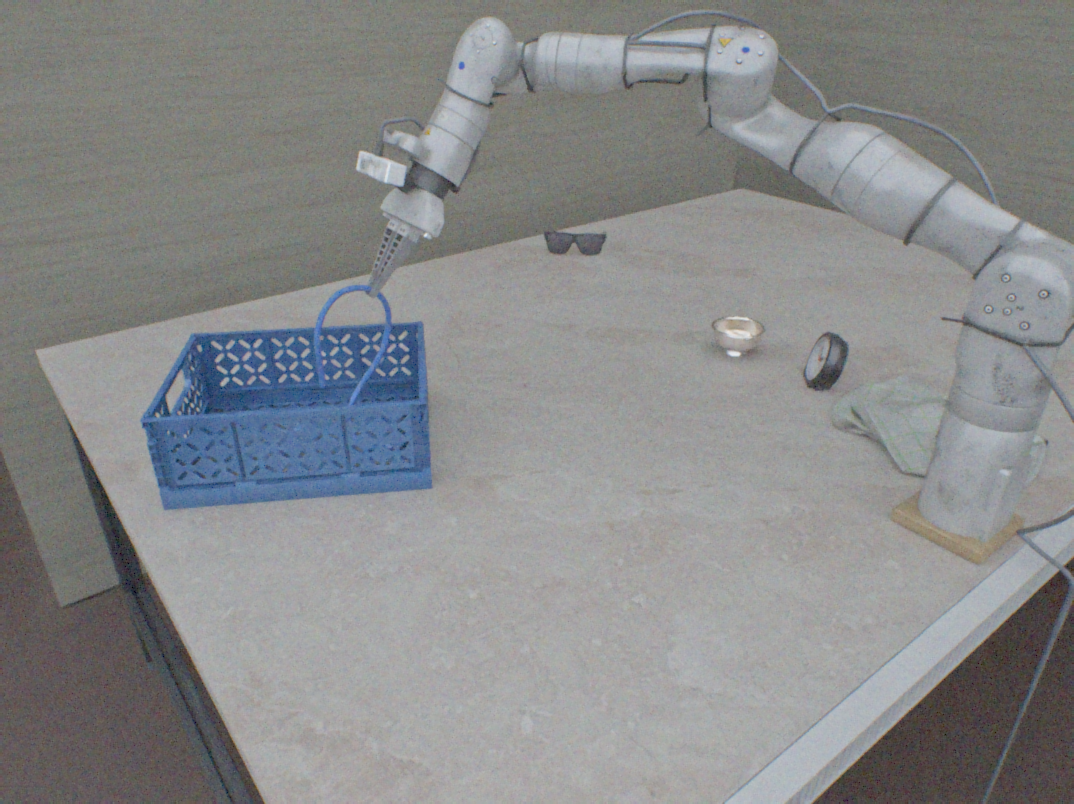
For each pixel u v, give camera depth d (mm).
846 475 1053
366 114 1892
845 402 1196
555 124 2255
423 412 976
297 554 908
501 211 2251
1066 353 1387
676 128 2567
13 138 1482
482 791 649
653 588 860
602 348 1400
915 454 1064
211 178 1726
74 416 1184
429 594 851
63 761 1530
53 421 1712
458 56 1006
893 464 1076
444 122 1016
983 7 2075
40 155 1517
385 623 813
